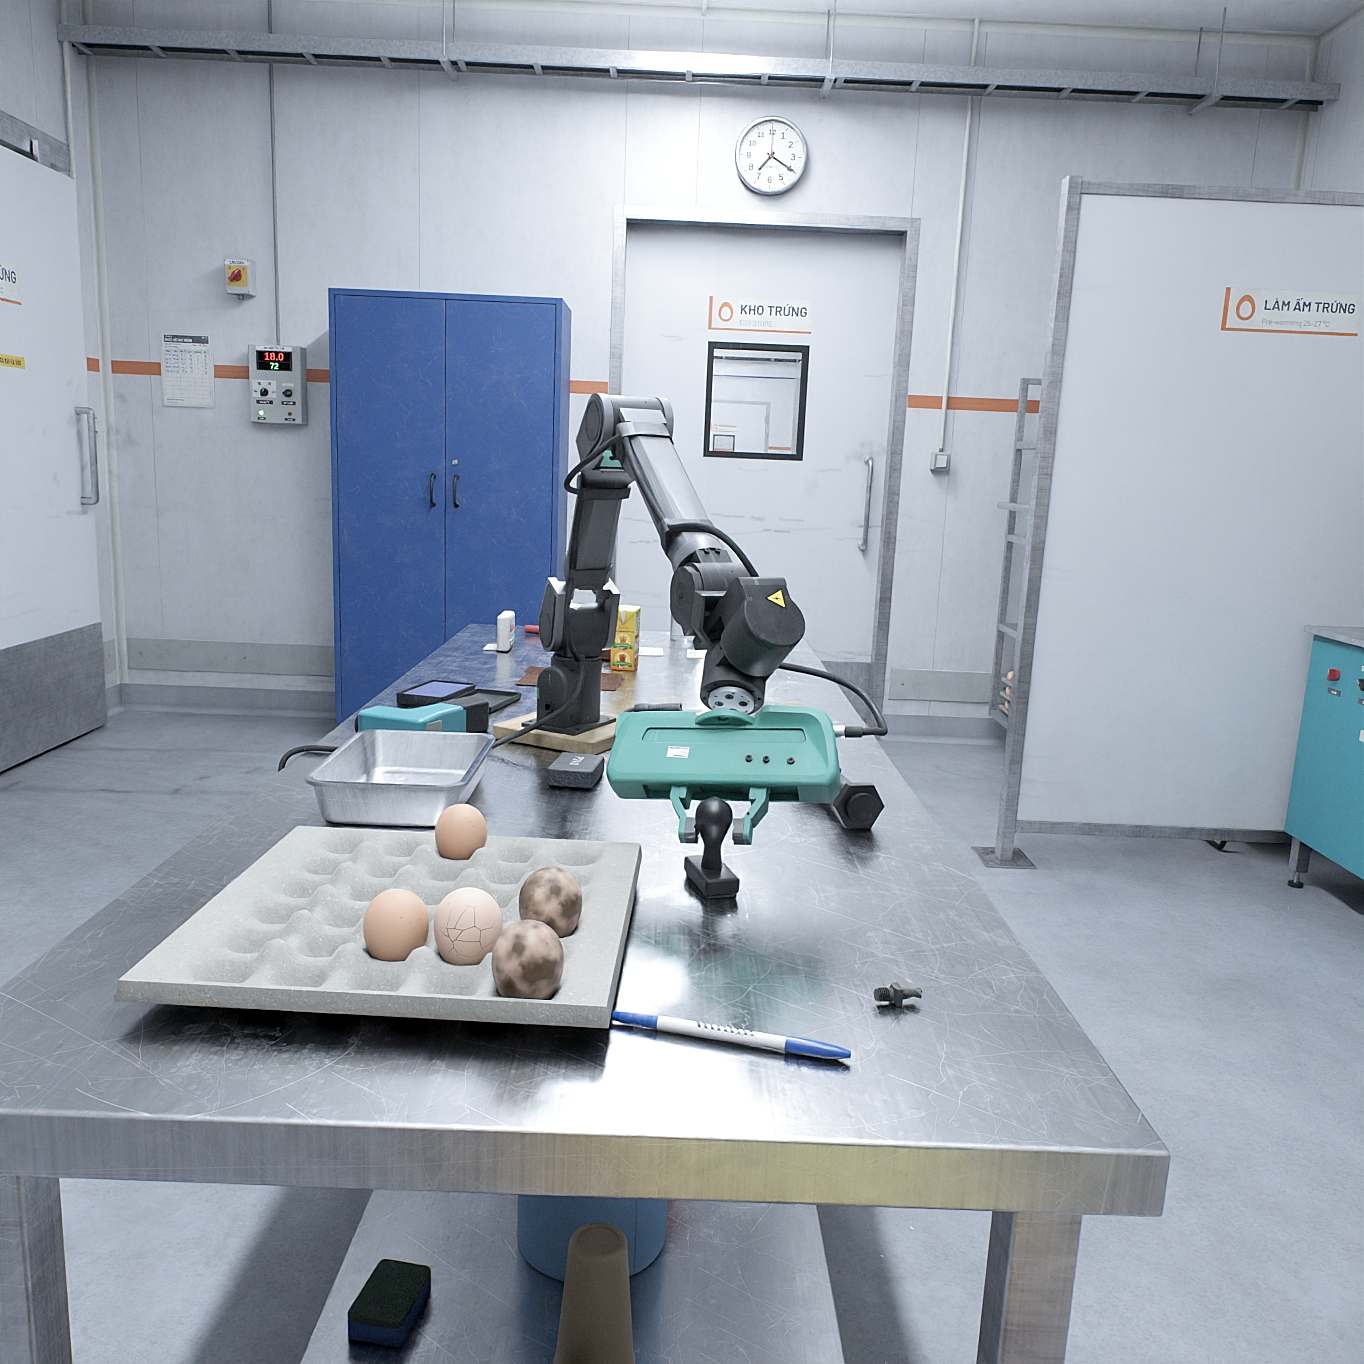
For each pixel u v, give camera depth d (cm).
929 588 500.2
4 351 393.4
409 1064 65.2
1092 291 325.3
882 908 91.5
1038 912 316.8
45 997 71.2
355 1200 183.2
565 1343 121.1
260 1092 61.7
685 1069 65.9
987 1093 64.7
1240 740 351.1
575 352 480.5
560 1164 59.8
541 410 441.3
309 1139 59.5
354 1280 135.1
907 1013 73.9
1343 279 324.8
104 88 460.1
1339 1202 193.4
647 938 83.8
